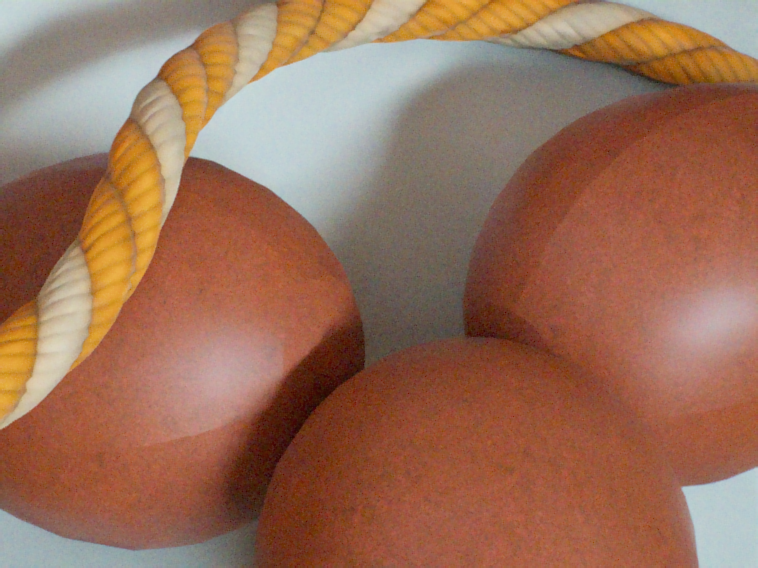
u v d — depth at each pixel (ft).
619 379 0.998
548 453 0.881
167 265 0.975
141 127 0.982
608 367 0.997
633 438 0.916
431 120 1.214
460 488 0.867
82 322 0.908
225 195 1.011
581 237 1.006
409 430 0.893
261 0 1.231
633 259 0.994
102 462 0.979
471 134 1.213
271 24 1.096
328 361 0.998
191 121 1.004
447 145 1.211
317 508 0.895
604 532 0.867
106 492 0.989
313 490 0.903
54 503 1.006
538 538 0.855
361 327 1.039
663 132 1.027
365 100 1.216
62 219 0.996
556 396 0.910
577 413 0.905
